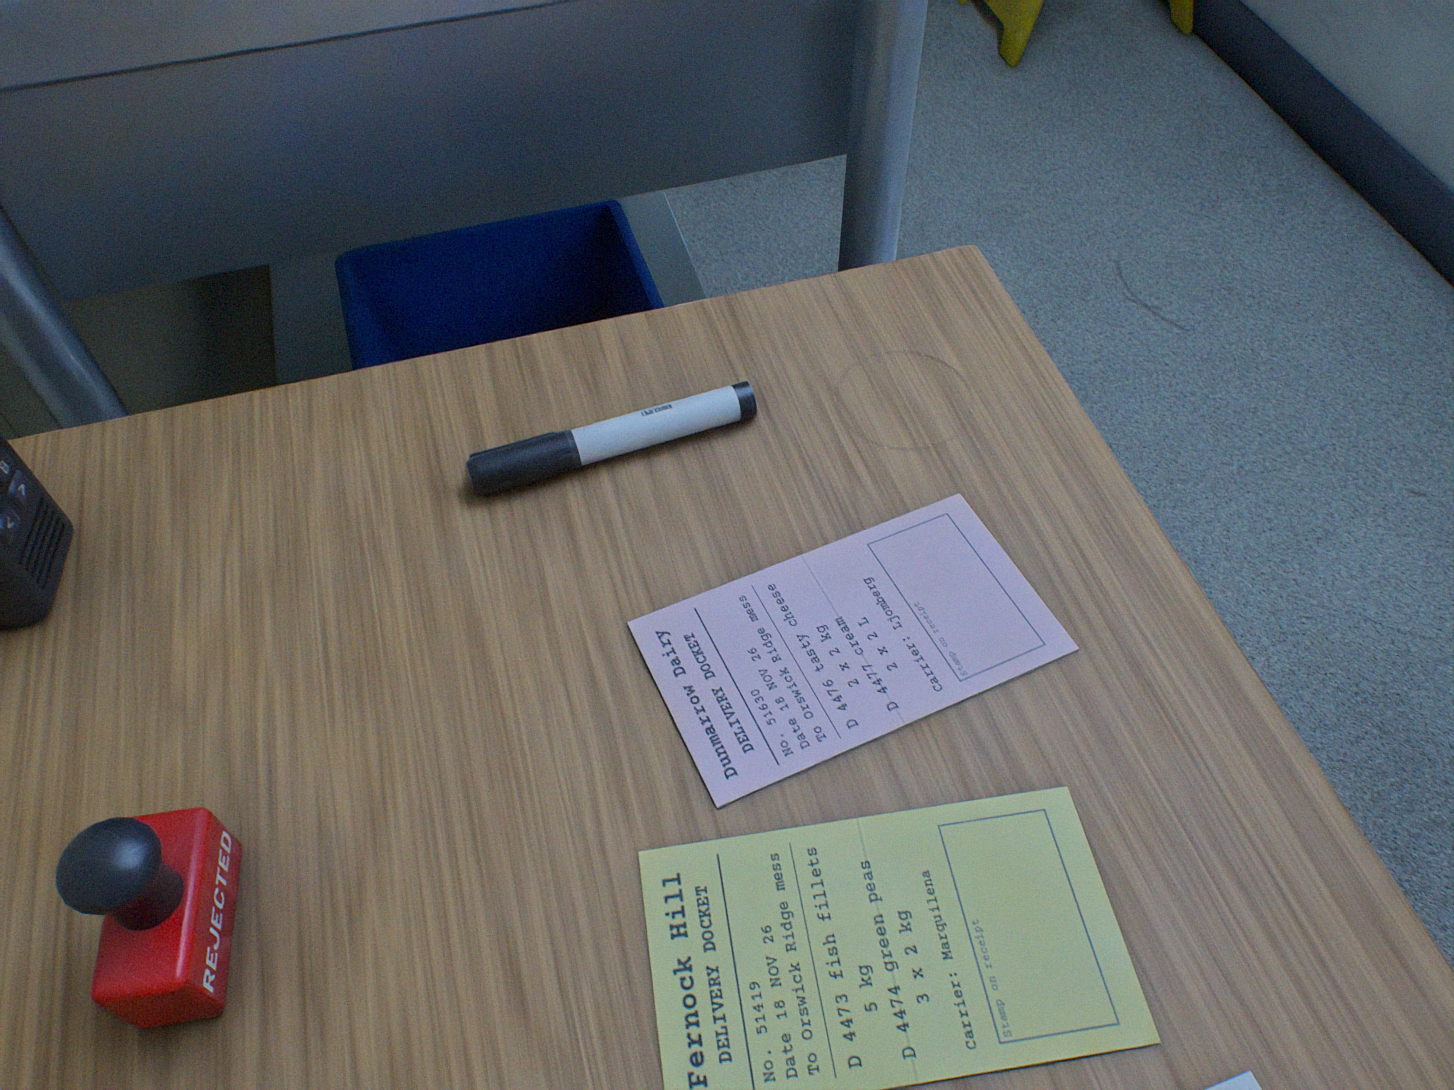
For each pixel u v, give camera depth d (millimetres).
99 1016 379
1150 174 1849
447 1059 368
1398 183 1720
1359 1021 368
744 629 461
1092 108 1965
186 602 479
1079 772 422
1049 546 485
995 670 447
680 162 695
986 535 487
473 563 487
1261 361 1587
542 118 648
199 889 369
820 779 423
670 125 674
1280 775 420
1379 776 1211
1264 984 375
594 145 670
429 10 516
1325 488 1448
